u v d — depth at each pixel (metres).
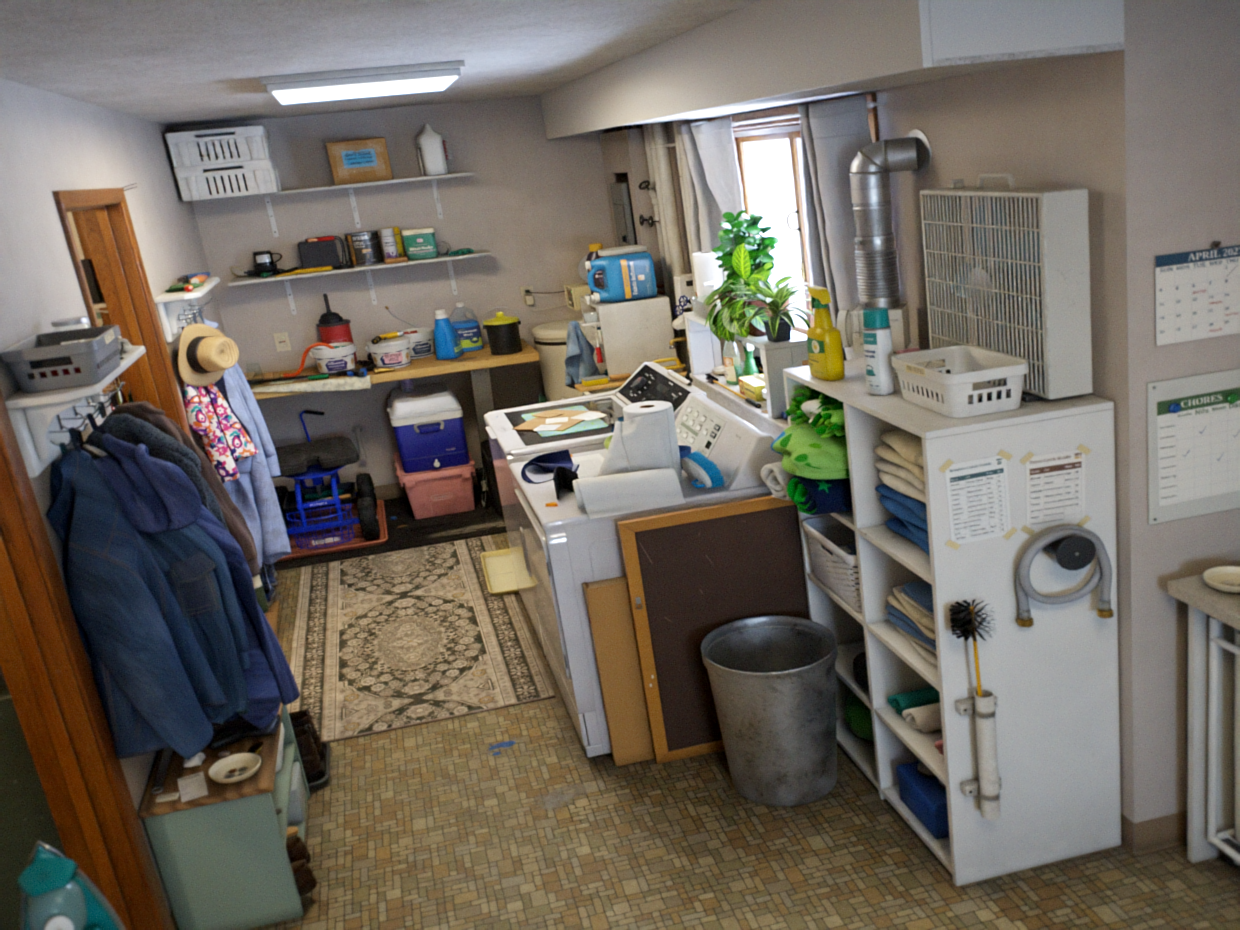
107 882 2.504
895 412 2.496
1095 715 2.614
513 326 5.729
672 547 3.140
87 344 2.344
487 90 5.141
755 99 2.922
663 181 5.133
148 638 2.427
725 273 4.324
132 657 2.428
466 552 5.261
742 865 2.804
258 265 5.661
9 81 2.849
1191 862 2.650
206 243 5.703
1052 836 2.678
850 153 3.185
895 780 3.011
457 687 3.908
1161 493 2.436
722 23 3.039
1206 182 2.275
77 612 2.436
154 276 4.232
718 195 4.417
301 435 6.064
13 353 2.310
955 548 2.404
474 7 2.383
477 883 2.838
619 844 2.939
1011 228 2.409
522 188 6.005
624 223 5.735
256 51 2.771
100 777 2.449
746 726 2.968
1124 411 2.387
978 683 2.439
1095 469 2.438
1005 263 2.463
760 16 2.772
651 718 3.258
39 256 2.784
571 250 6.153
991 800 2.516
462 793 3.252
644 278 5.146
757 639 3.228
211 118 5.153
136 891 2.537
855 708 3.178
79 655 2.397
